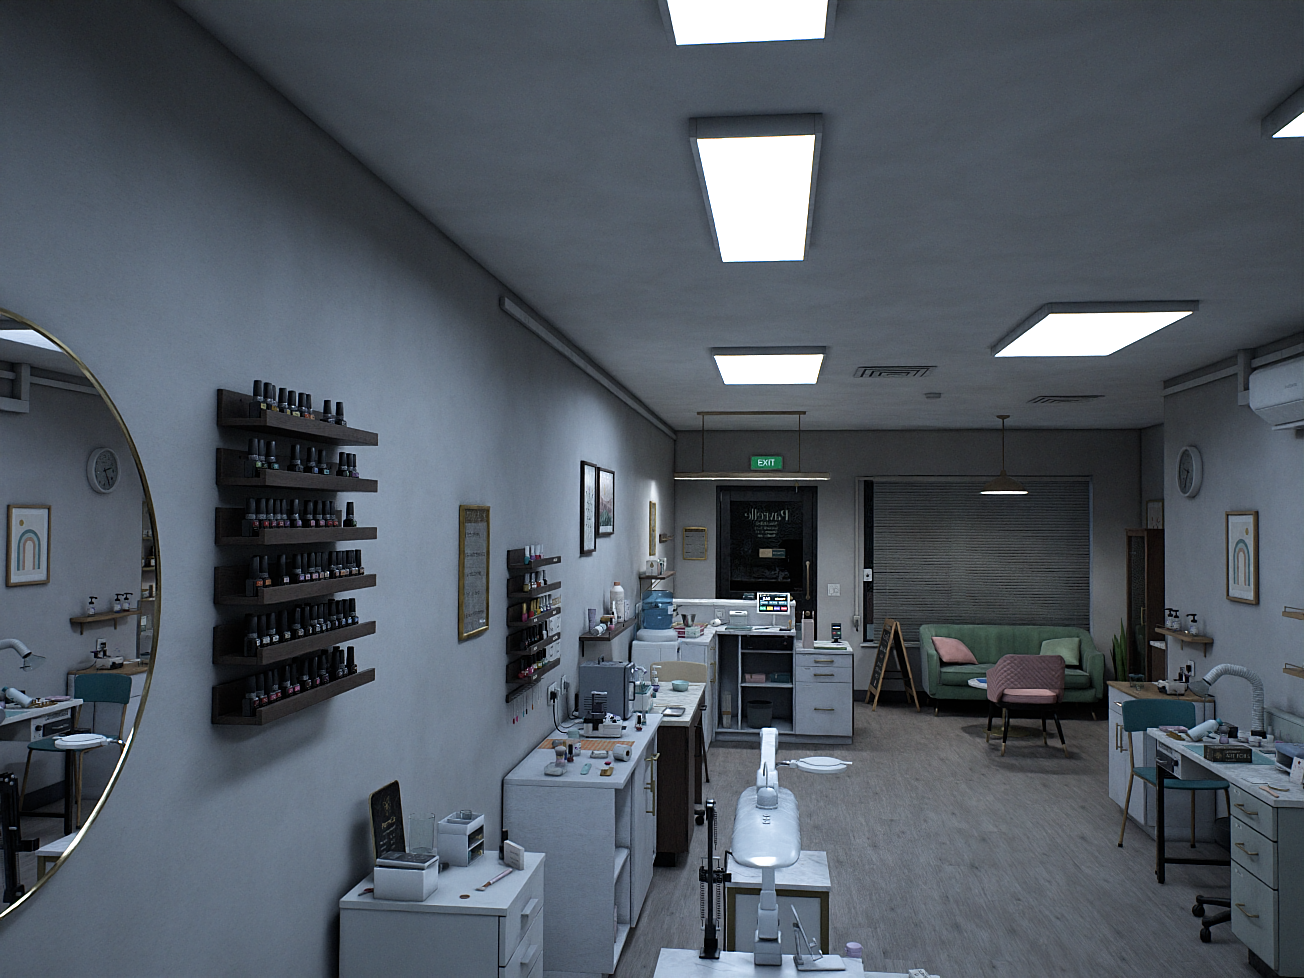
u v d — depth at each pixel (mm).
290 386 2345
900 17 1931
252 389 2176
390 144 2605
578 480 5729
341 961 2540
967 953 4494
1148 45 2038
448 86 2252
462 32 2001
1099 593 10478
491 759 4002
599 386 6393
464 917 2509
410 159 2714
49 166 1569
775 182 2743
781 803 2099
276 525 2131
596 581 6307
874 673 10535
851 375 6730
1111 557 10475
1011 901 5111
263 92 2219
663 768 5587
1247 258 3680
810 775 7601
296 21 1961
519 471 4423
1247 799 4287
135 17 1777
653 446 9165
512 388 4302
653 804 4929
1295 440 5155
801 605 10815
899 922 4836
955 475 10808
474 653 3774
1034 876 5472
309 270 2439
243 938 2146
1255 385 5111
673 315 4777
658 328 5107
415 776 3163
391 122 2460
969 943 4601
